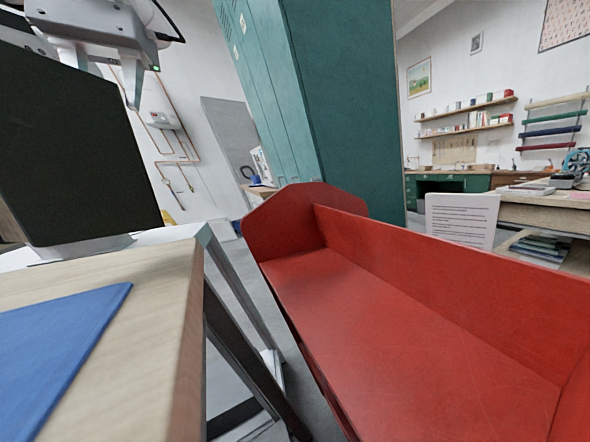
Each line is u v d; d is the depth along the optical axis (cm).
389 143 95.5
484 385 23.0
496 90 322.8
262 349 126.3
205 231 72.0
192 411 13.9
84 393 13.1
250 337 135.8
